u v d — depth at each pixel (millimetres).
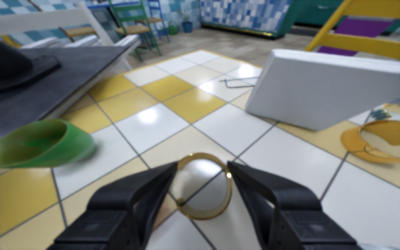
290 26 2360
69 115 202
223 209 88
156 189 95
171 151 153
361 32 1221
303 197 56
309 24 2954
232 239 99
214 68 297
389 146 148
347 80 99
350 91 105
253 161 141
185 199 118
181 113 197
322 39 492
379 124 147
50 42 415
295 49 2087
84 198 121
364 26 1186
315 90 117
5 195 125
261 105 163
